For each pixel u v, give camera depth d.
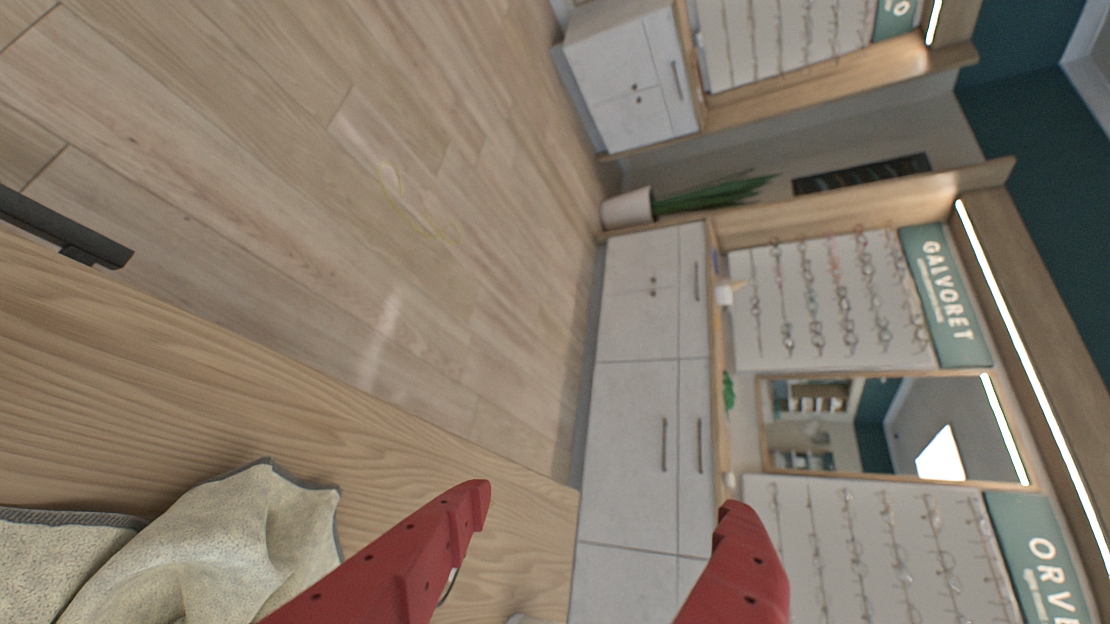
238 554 0.183
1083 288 2.010
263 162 0.998
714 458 1.904
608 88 2.646
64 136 0.719
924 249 2.318
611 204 3.030
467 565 0.377
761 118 2.651
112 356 0.190
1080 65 2.479
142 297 0.200
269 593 0.192
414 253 1.403
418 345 1.378
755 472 2.174
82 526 0.170
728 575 0.073
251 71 0.996
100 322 0.187
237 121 0.957
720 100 2.873
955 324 2.091
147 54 0.829
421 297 1.411
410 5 1.505
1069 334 1.743
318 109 1.140
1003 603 1.556
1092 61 2.427
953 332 2.079
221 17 0.953
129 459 0.191
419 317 1.394
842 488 1.955
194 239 0.862
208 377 0.220
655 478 1.996
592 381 2.448
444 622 0.346
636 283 2.588
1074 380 1.670
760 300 2.557
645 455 2.067
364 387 1.181
